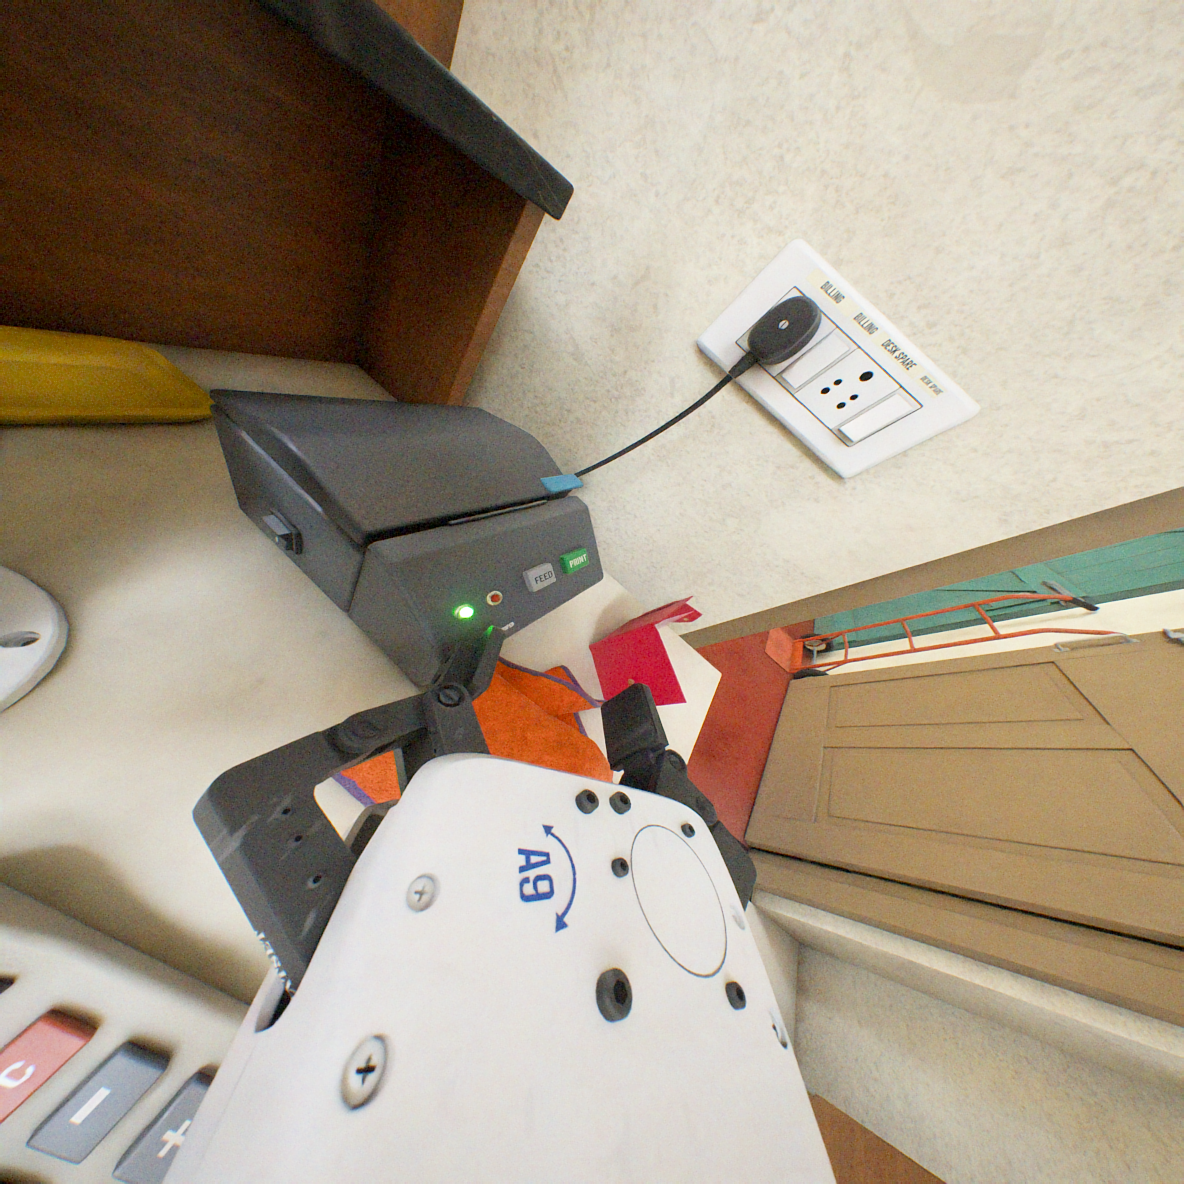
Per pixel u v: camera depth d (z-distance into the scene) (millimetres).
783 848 997
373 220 249
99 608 152
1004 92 166
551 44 226
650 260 266
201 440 219
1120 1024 544
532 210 205
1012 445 231
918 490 269
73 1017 95
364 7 110
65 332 197
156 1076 95
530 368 364
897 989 817
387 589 140
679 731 293
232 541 195
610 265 280
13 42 135
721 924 79
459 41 246
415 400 333
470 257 232
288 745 74
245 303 251
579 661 279
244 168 196
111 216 184
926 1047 728
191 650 160
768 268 232
